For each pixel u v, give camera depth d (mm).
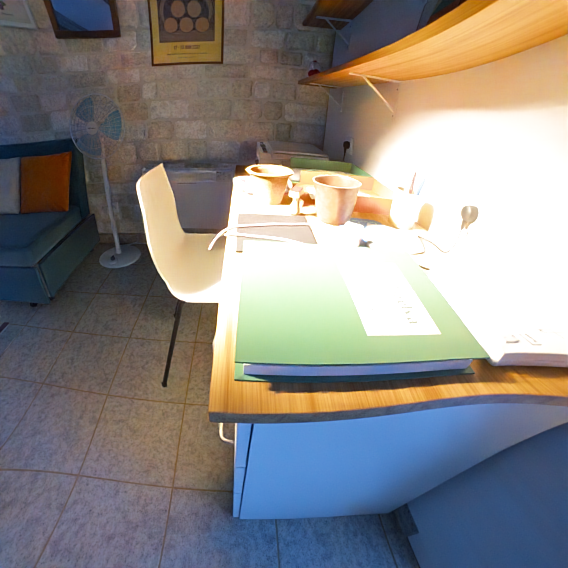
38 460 769
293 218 678
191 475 792
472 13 298
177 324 952
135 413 972
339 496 536
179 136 1705
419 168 722
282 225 637
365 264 443
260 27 1337
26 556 604
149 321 1413
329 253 469
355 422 304
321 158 1346
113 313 1444
